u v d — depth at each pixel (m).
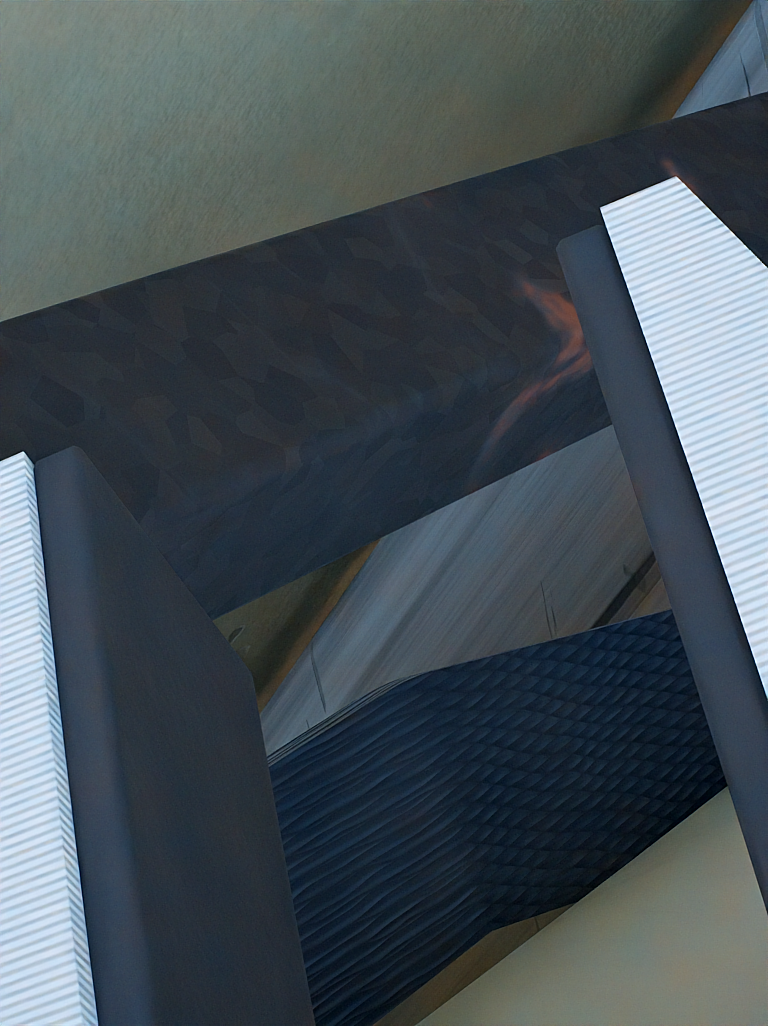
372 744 0.369
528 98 0.494
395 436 0.234
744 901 0.318
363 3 0.406
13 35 0.332
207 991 0.082
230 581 0.229
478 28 0.449
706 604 0.077
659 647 0.408
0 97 0.341
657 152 0.298
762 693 0.074
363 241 0.250
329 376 0.230
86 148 0.372
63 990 0.076
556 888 0.388
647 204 0.087
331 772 0.362
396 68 0.435
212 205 0.420
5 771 0.083
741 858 0.333
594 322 0.086
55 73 0.348
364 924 0.360
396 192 0.479
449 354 0.243
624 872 0.366
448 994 0.524
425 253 0.254
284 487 0.221
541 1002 0.298
